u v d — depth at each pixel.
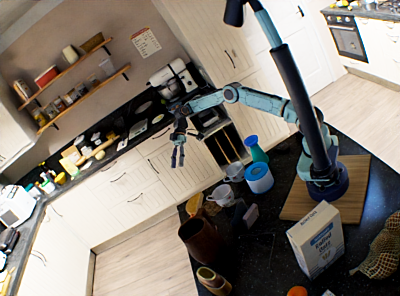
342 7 2.277
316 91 3.036
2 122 2.470
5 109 2.421
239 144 2.885
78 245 2.753
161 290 2.127
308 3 2.563
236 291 0.809
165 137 2.458
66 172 2.906
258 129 2.506
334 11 2.320
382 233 0.562
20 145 2.589
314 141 0.671
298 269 0.735
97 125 2.962
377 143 1.876
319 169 0.719
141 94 2.870
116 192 2.641
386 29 1.687
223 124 2.473
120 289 2.380
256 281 0.796
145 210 2.756
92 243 2.884
